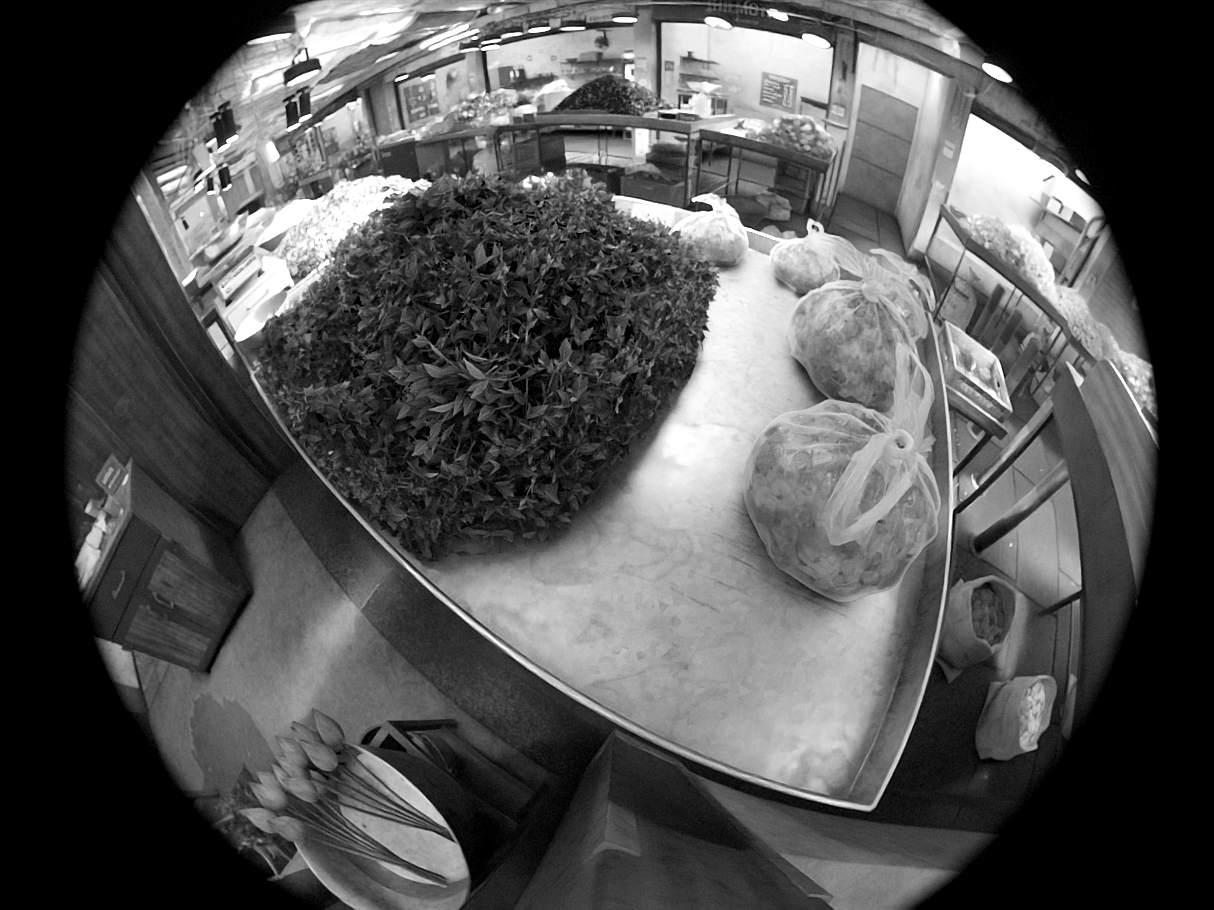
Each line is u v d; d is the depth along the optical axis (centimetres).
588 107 244.4
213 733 71.3
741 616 41.0
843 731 30.9
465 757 96.6
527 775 94.4
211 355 98.9
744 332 71.7
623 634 40.1
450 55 327.6
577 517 48.7
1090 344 105.5
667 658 38.4
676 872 15.5
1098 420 34.0
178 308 72.1
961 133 148.0
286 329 44.0
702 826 30.8
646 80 300.8
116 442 55.6
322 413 33.4
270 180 675.0
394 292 43.5
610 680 37.0
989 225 140.8
